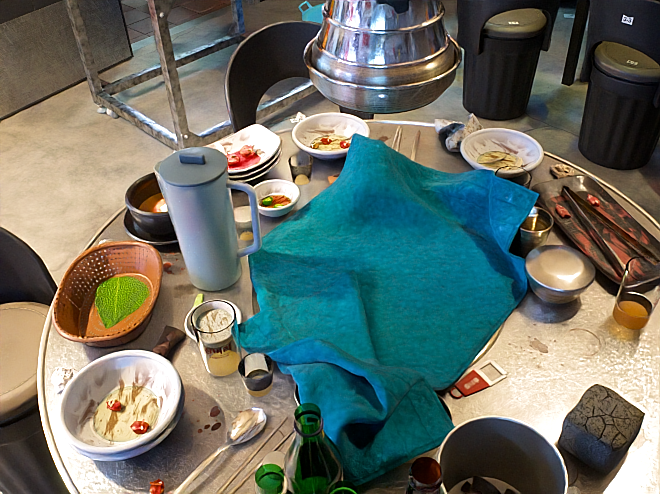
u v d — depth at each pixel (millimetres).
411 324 1005
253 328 996
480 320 1005
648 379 921
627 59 2308
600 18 2204
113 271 1118
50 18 2980
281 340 963
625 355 955
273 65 2006
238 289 1089
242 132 1366
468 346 965
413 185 1246
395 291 1060
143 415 875
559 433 860
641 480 803
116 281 1100
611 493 792
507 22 2584
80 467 844
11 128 2932
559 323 1008
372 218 1183
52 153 2753
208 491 814
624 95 2304
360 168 1199
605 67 2316
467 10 2559
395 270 1099
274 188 1271
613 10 2132
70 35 3098
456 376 920
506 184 1099
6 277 1475
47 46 3024
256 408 897
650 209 2331
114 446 830
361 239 1163
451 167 1341
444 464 744
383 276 1088
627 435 775
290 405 910
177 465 843
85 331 1022
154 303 997
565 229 1168
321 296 1045
